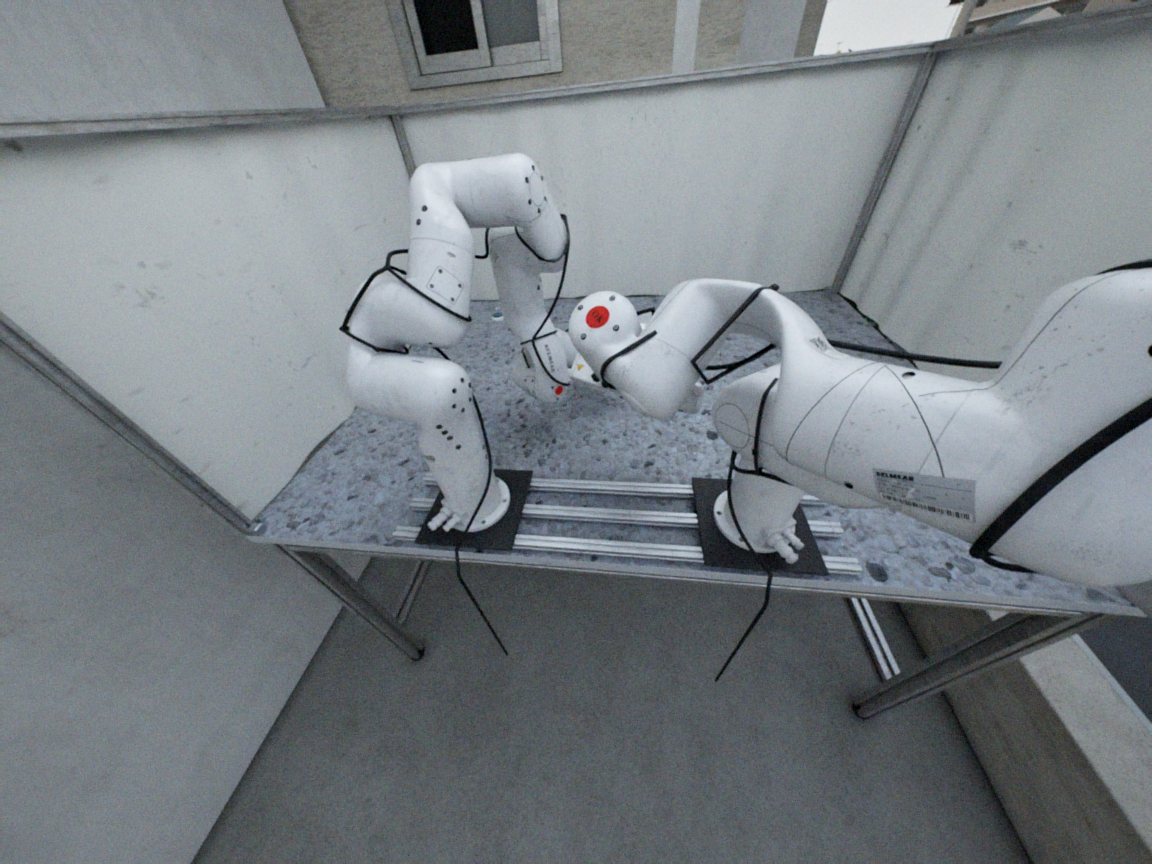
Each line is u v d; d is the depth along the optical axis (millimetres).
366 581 1502
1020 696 879
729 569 586
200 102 919
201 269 647
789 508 524
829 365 236
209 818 994
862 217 1143
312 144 862
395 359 493
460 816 979
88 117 490
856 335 1079
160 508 865
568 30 1078
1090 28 617
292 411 834
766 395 363
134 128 534
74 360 500
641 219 1253
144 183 569
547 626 1315
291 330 811
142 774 852
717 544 591
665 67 1101
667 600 1349
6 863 671
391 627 1114
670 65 1097
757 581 588
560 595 1395
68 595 729
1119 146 568
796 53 2373
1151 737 769
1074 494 155
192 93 903
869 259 1162
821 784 970
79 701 749
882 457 204
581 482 719
